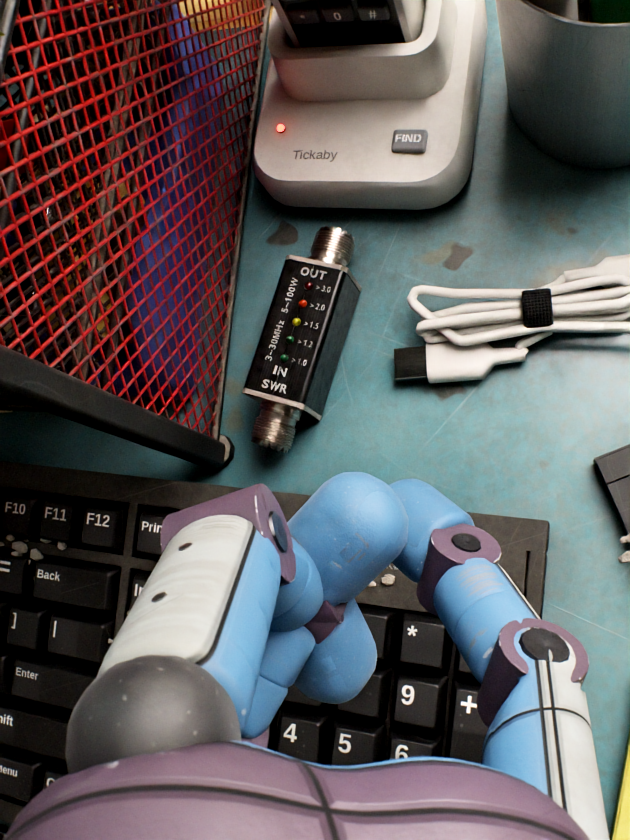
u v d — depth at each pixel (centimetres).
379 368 29.8
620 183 28.5
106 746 7.8
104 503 29.6
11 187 19.6
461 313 27.9
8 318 18.5
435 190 28.5
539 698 13.4
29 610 29.5
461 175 28.8
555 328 26.8
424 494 18.7
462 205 30.1
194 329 28.4
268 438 28.4
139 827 6.8
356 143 29.3
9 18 17.7
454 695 24.6
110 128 24.3
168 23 25.4
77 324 21.4
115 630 28.6
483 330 27.8
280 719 26.1
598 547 26.5
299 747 25.8
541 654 14.4
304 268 28.7
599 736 25.4
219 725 8.4
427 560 17.6
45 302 21.4
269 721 15.5
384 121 29.1
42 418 33.6
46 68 19.3
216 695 8.6
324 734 25.9
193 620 9.5
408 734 25.1
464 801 7.4
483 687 15.2
